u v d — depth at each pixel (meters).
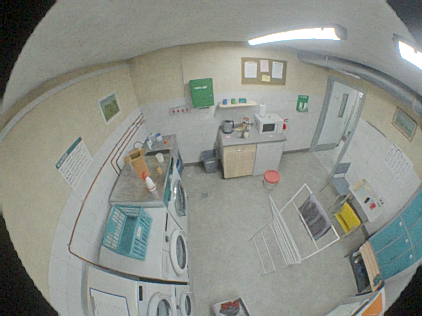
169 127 2.548
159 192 1.230
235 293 1.246
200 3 0.357
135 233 0.782
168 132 2.611
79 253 0.527
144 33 0.632
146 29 0.561
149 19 0.416
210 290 1.294
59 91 0.501
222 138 2.412
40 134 0.365
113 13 0.205
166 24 0.578
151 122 2.417
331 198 2.231
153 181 1.339
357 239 1.403
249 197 2.501
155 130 2.536
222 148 2.457
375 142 1.339
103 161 1.209
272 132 2.438
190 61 1.859
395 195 0.866
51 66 0.215
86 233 0.716
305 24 0.494
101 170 1.157
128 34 0.526
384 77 0.517
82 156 0.874
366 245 0.981
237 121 2.669
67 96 0.616
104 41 0.441
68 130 0.690
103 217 1.031
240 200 2.464
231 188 2.689
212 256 1.706
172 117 2.432
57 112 0.529
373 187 1.396
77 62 0.486
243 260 1.633
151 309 0.375
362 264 0.920
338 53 1.007
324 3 0.176
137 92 2.007
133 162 1.207
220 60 1.911
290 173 2.882
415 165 0.483
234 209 2.327
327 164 2.993
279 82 2.220
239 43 1.747
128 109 1.820
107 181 1.238
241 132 2.544
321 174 2.762
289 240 1.779
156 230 1.006
